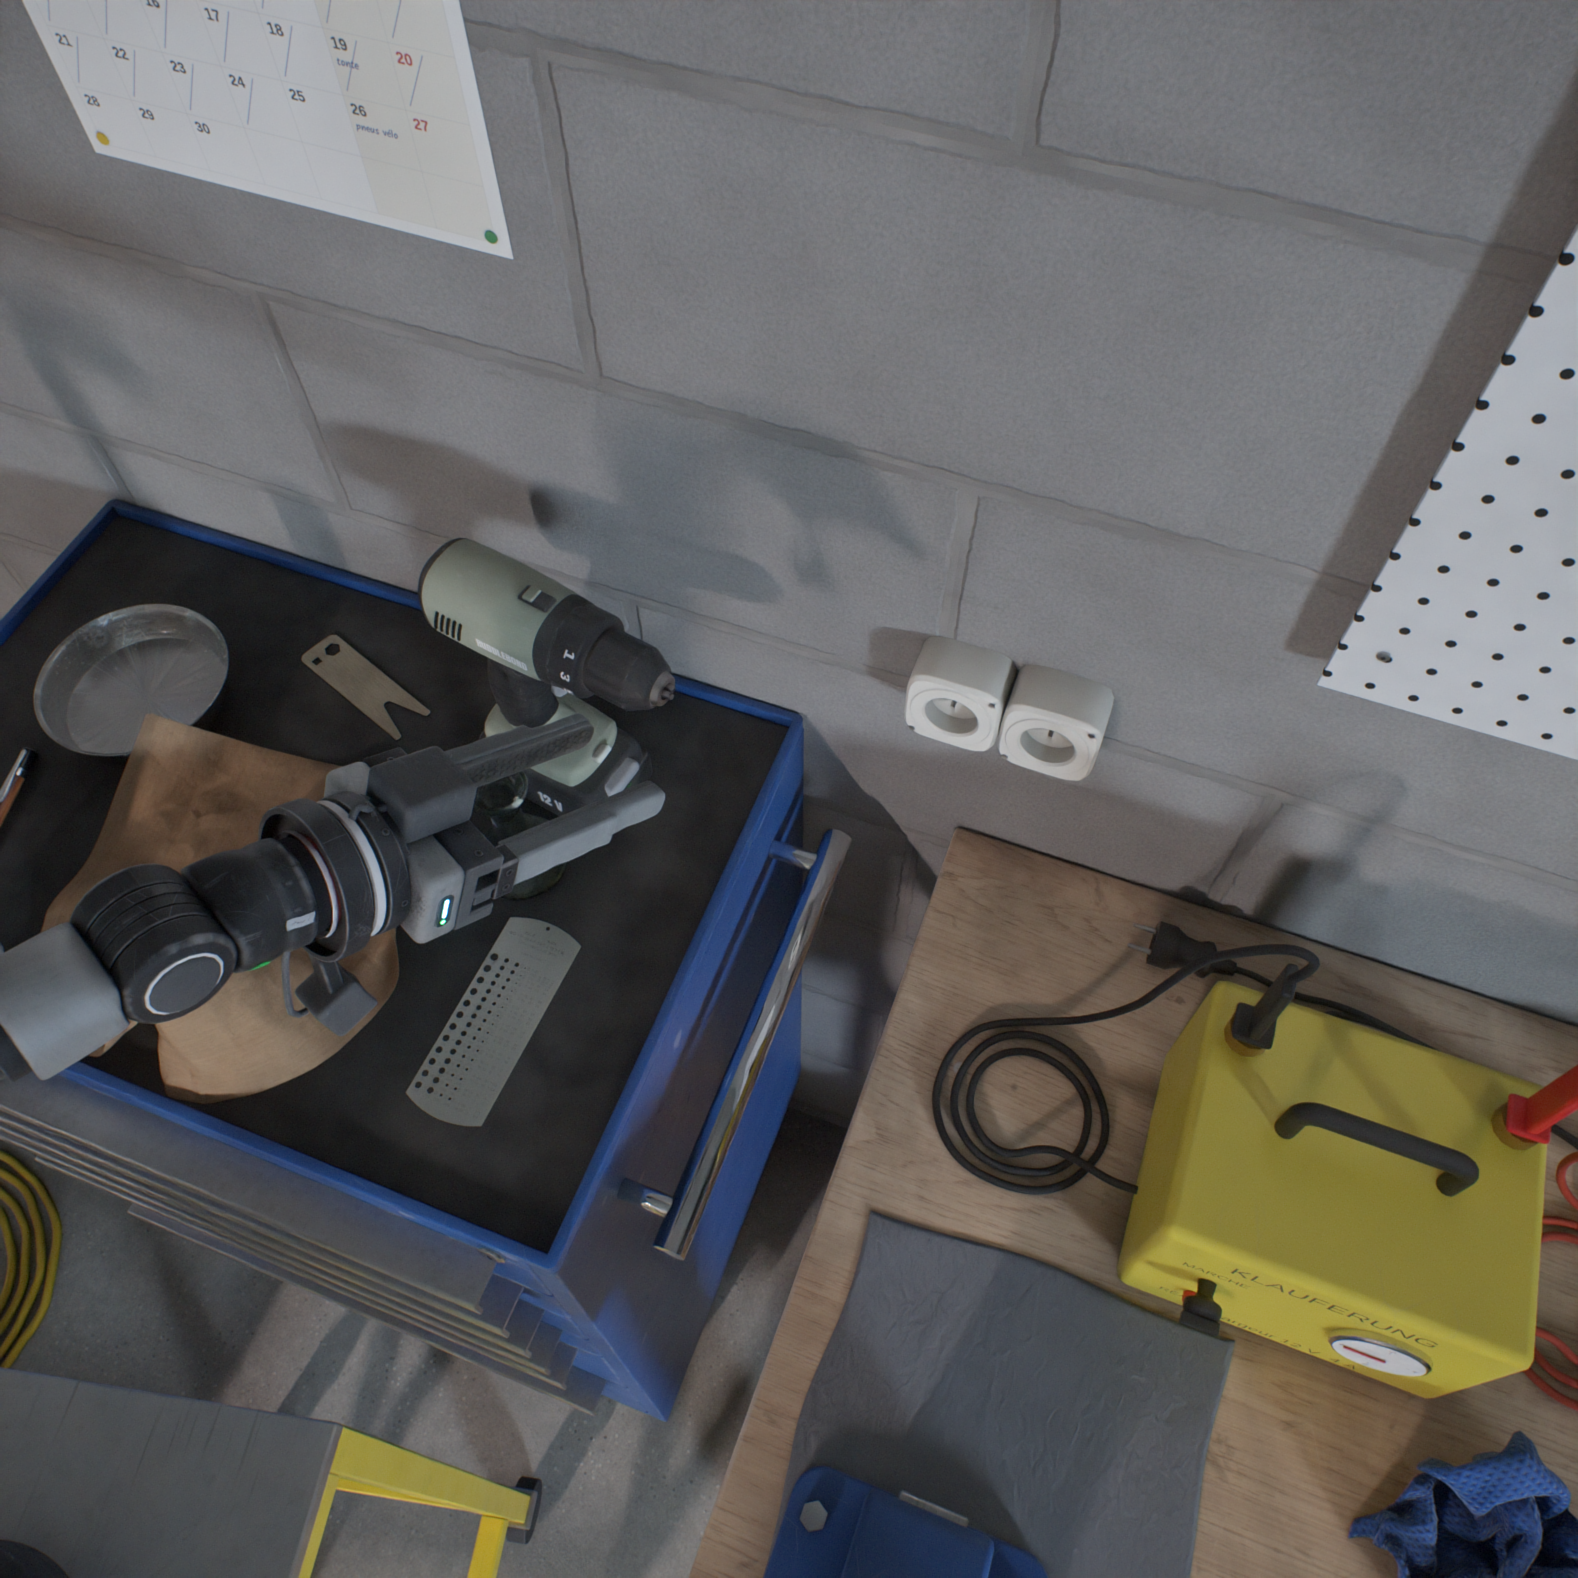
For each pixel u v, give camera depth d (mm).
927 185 630
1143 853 1031
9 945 940
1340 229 575
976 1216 921
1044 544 796
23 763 1010
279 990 884
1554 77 498
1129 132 574
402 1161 859
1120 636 838
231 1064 870
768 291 716
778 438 805
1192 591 783
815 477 821
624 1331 1102
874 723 1020
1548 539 636
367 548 1081
